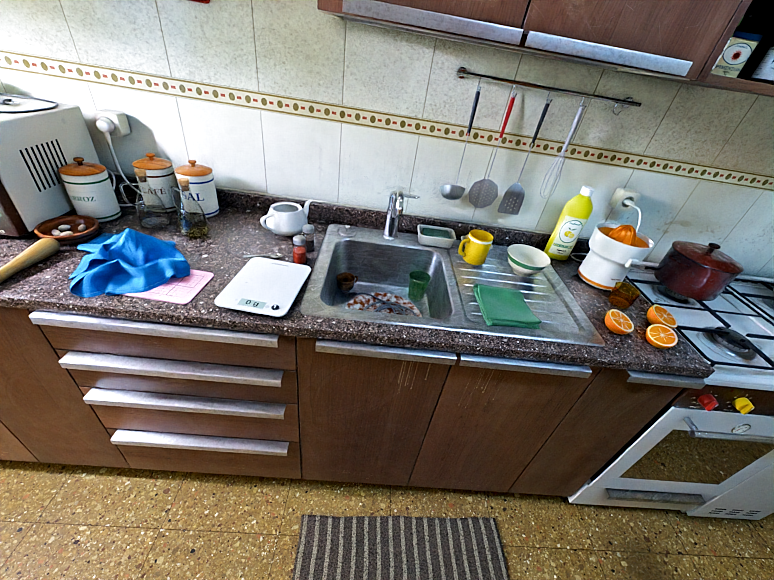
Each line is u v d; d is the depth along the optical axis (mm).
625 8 646
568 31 666
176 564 1097
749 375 946
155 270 821
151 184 1039
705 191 1202
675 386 886
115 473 1278
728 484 1273
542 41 648
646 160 1137
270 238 1071
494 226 1268
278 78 994
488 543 1267
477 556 1231
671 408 989
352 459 1174
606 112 1051
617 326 902
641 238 1089
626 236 1034
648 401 981
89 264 790
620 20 657
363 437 1090
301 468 1242
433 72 987
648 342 925
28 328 802
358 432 1073
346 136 1090
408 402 980
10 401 971
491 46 910
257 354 858
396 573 1158
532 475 1248
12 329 804
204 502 1246
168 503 1227
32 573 1032
